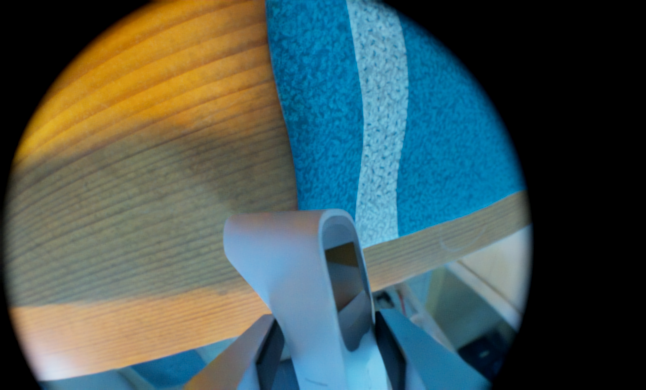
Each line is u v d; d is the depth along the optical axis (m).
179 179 0.123
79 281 0.142
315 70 0.101
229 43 0.096
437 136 0.129
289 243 0.067
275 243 0.070
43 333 0.159
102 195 0.119
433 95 0.116
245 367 0.059
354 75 0.106
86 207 0.121
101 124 0.103
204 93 0.105
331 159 0.124
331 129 0.116
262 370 0.064
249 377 0.059
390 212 0.146
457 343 2.238
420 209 0.149
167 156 0.116
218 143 0.117
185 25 0.089
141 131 0.108
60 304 0.148
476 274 1.159
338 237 0.076
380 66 0.106
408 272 0.189
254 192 0.133
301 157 0.119
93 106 0.098
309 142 0.116
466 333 2.171
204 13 0.088
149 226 0.133
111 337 0.171
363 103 0.113
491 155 0.141
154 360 1.514
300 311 0.066
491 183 0.151
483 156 0.141
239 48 0.098
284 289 0.069
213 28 0.092
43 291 0.141
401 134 0.125
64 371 0.184
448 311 1.865
